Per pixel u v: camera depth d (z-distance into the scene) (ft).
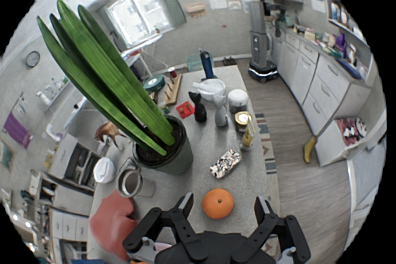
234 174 0.903
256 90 5.273
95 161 5.571
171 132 0.863
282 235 0.194
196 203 0.859
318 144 2.609
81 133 5.118
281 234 0.197
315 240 1.012
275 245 1.719
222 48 7.270
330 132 1.952
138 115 0.510
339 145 1.504
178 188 0.978
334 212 1.137
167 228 0.783
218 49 7.391
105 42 0.342
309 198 2.074
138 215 0.906
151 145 0.637
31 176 1.776
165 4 4.708
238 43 6.686
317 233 1.144
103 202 1.020
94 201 1.108
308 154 2.721
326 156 2.103
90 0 2.618
